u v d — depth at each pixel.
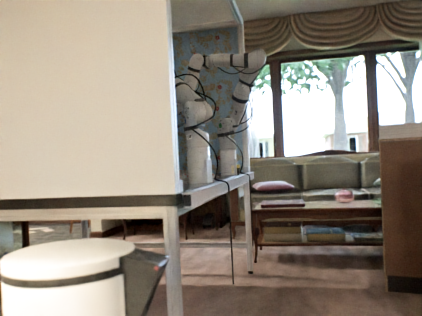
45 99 1.226
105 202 1.198
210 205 4.933
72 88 1.206
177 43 2.971
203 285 2.640
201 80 2.938
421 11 4.417
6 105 1.256
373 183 3.954
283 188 4.098
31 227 5.660
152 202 1.166
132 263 0.923
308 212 3.016
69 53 1.205
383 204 2.331
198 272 2.954
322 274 2.756
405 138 2.272
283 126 5.238
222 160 2.350
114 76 1.176
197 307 2.247
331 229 3.299
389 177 2.313
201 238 4.252
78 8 1.196
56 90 1.217
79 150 1.206
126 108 1.170
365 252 3.311
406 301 2.186
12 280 0.865
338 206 3.064
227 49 2.892
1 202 1.275
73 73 1.204
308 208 3.035
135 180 1.170
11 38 1.246
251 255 2.845
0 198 1.268
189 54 2.953
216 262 3.219
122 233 4.800
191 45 2.948
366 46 4.825
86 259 0.876
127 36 1.164
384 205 2.329
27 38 1.234
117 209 1.201
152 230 4.912
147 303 1.006
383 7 4.538
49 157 1.228
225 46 2.895
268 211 3.072
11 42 1.247
